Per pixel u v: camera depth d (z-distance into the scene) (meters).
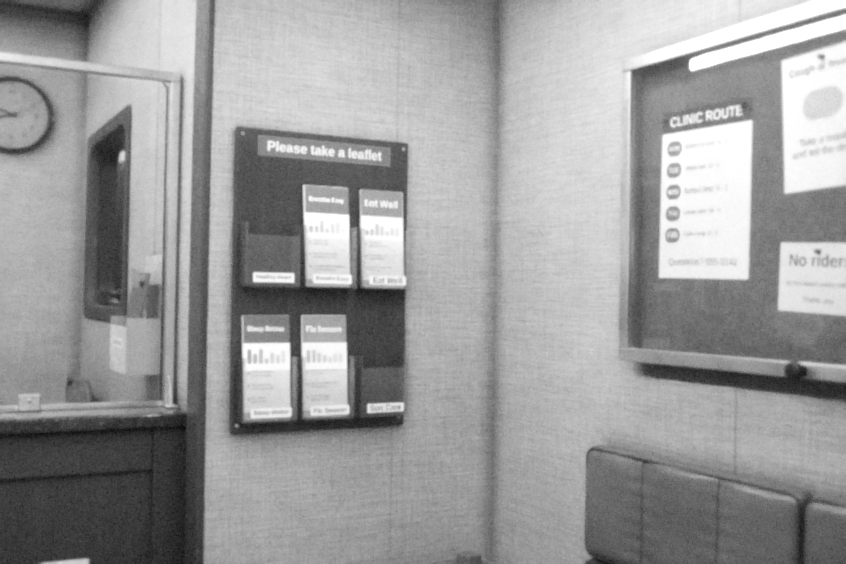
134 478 1.970
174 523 2.000
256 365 1.922
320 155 2.004
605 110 1.891
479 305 2.209
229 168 1.924
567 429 1.976
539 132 2.088
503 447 2.184
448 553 2.165
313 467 2.008
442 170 2.163
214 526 1.904
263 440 1.955
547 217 2.055
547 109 2.063
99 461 1.929
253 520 1.943
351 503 2.049
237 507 1.927
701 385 1.646
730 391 1.586
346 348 2.031
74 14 3.294
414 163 2.129
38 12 3.237
